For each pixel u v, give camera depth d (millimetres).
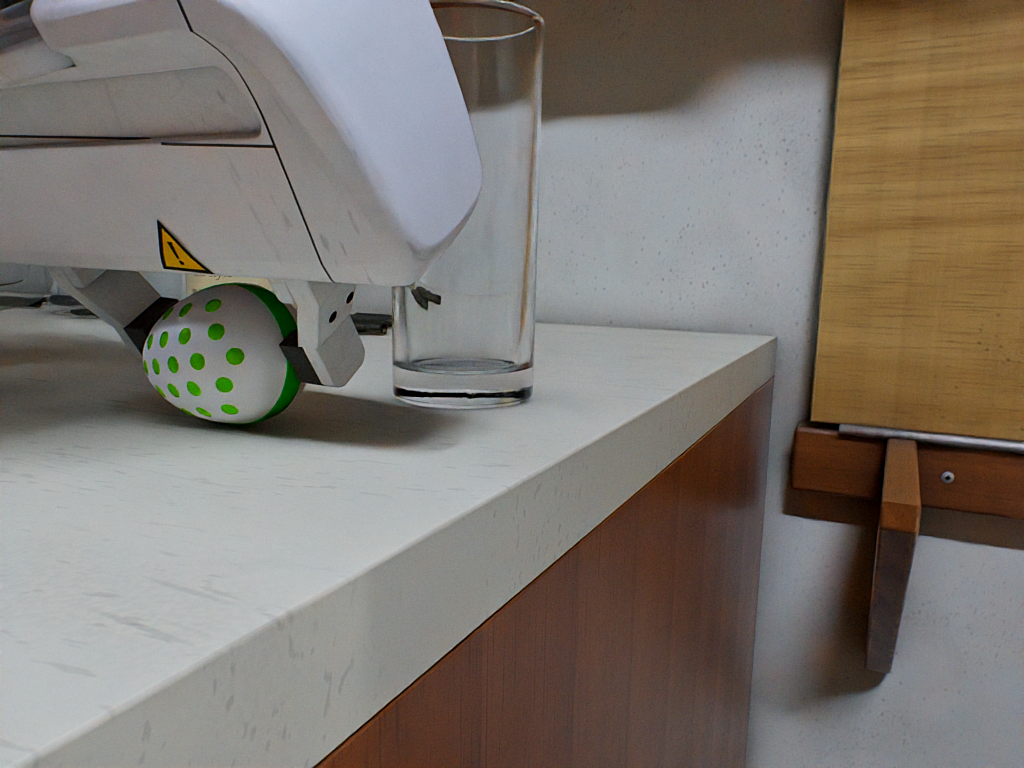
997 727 572
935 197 513
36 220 226
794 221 584
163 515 166
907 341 532
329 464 209
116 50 159
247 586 131
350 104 152
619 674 292
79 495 178
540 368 398
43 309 724
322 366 233
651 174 625
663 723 365
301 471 201
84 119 192
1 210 230
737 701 580
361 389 326
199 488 185
